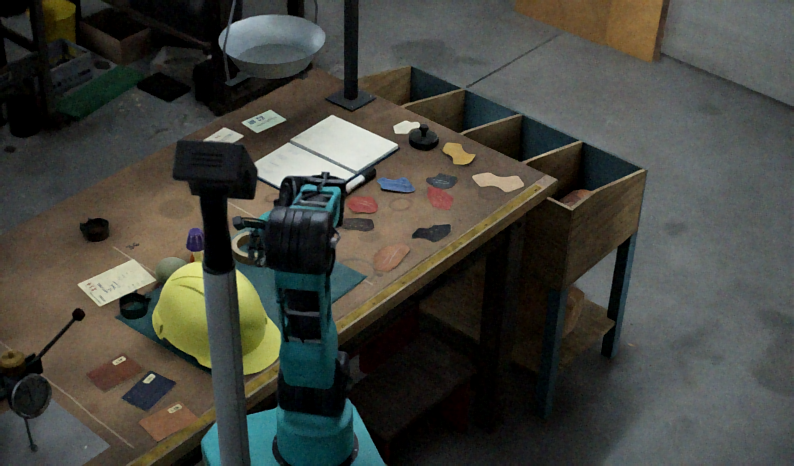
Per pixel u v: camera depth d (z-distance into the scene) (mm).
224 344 1998
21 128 4877
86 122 5005
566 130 5036
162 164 3213
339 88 3546
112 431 2439
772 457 3587
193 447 2455
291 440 2271
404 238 2982
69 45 5297
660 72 5455
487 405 3601
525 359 3695
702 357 3945
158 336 2623
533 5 5811
